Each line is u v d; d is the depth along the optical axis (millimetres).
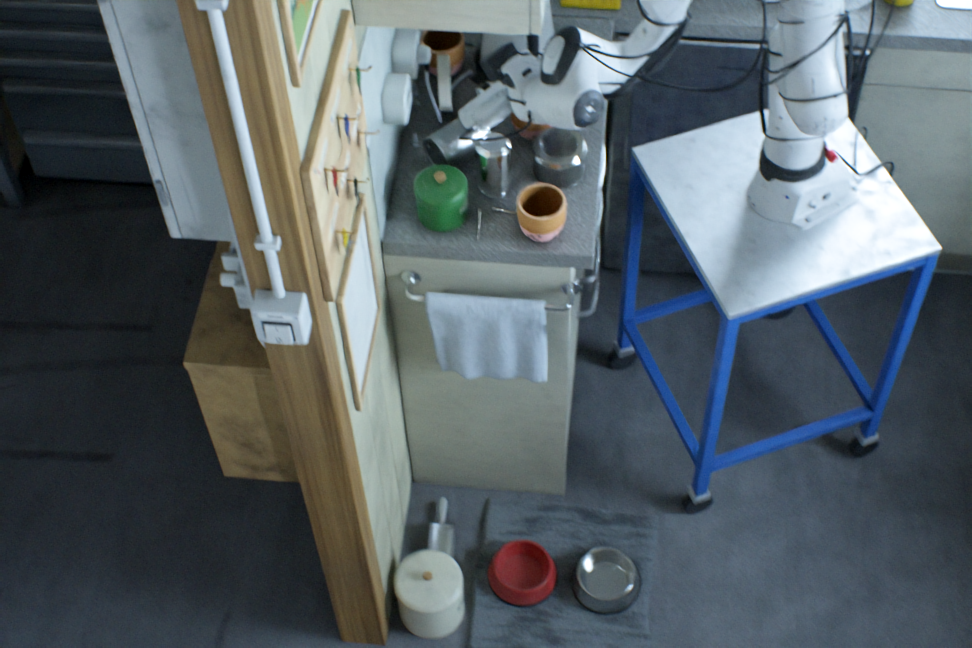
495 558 3247
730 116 3258
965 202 3450
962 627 3170
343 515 2717
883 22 3033
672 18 2473
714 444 3118
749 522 3345
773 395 3552
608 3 3075
